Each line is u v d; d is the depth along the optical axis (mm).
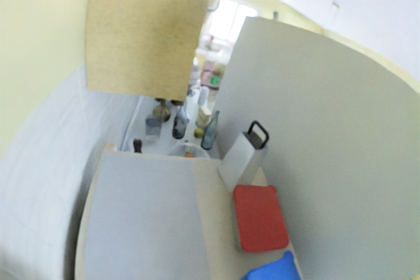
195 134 1175
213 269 319
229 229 407
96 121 480
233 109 1122
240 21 6758
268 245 327
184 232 365
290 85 616
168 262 301
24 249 98
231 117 1143
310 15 3064
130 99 974
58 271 179
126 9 274
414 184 184
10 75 94
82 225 293
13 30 59
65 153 298
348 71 375
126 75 379
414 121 198
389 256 186
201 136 1192
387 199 249
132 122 1066
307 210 485
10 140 117
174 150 941
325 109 459
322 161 458
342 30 2709
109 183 393
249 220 366
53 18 148
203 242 358
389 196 246
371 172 305
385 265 184
